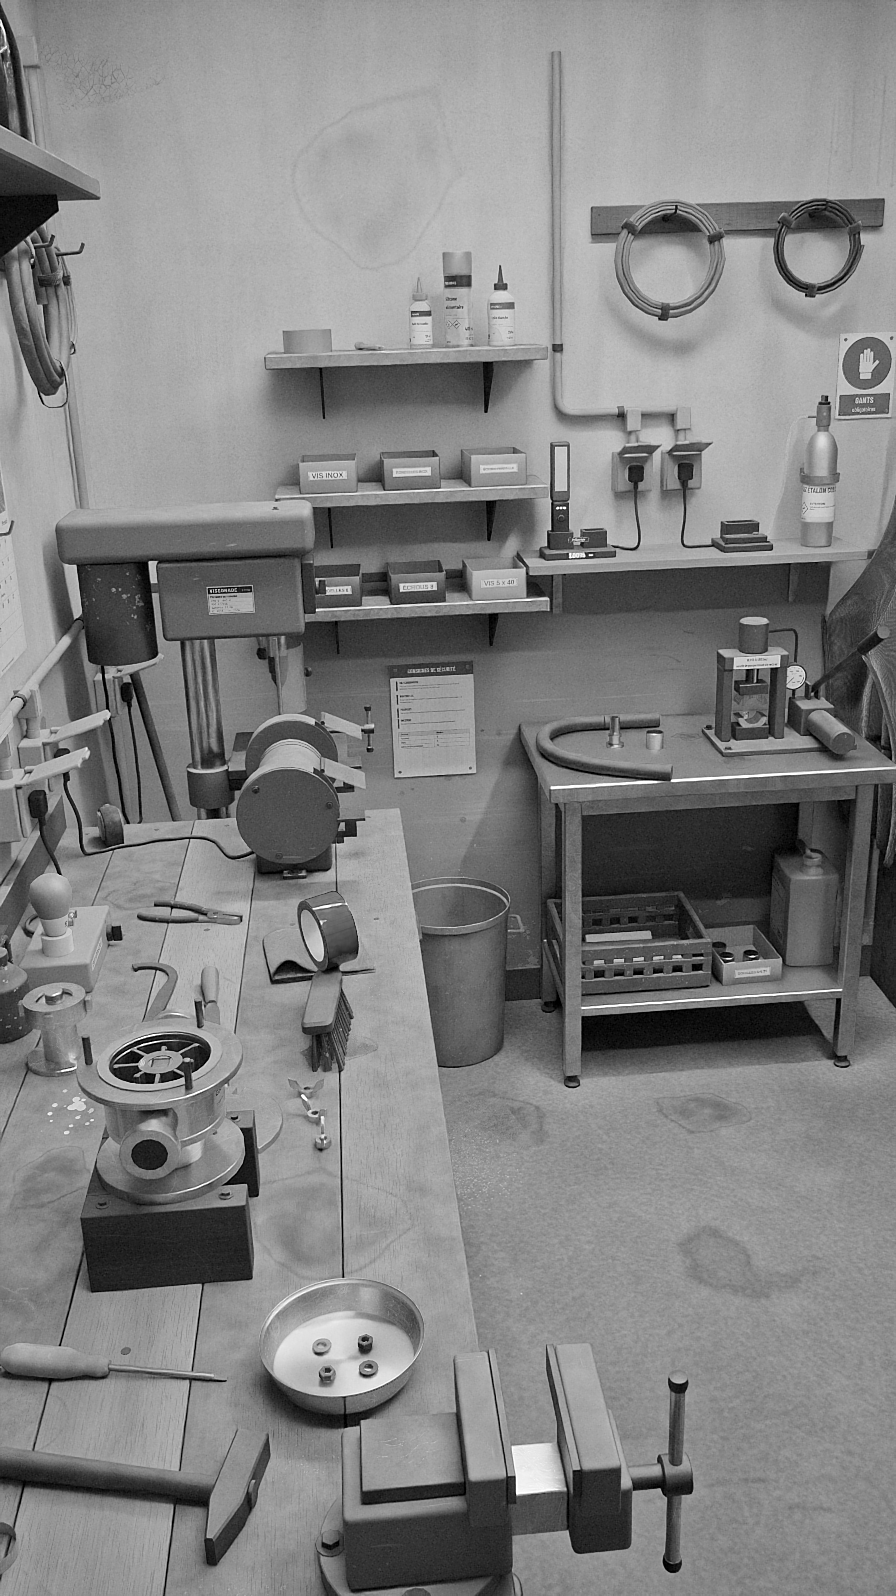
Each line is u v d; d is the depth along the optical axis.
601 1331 2.540
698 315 3.183
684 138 3.052
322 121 2.977
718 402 3.255
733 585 3.410
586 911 3.548
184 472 3.201
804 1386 2.396
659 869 3.658
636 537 3.348
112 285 3.051
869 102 3.060
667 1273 2.685
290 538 2.618
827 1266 2.689
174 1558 1.058
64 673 2.746
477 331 3.152
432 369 3.172
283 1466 1.139
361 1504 0.992
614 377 3.214
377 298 3.109
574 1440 0.988
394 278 3.098
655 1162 3.031
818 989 3.302
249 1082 1.708
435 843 3.575
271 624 2.691
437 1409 1.193
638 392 3.231
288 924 2.144
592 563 3.138
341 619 3.145
